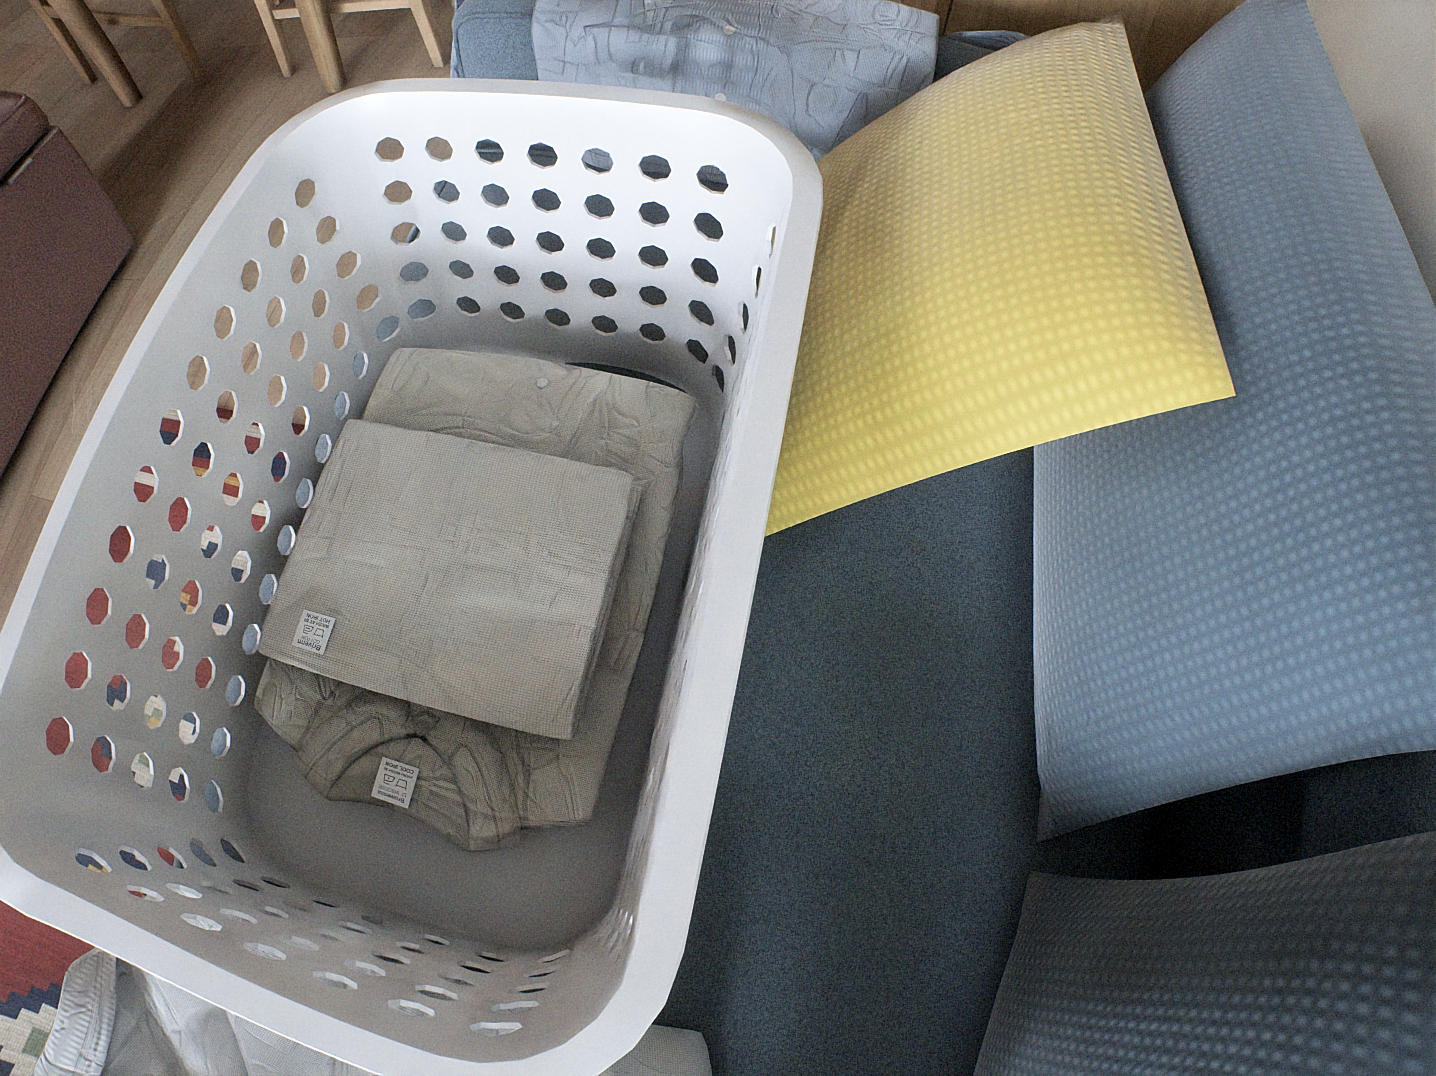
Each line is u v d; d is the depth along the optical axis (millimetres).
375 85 496
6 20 1698
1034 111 467
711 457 676
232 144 1458
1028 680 620
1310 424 332
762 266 529
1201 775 414
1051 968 425
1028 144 458
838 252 550
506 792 512
